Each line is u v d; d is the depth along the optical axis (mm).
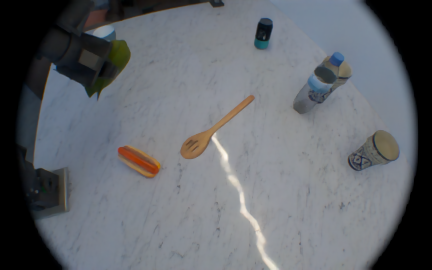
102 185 431
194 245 375
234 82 591
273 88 581
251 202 418
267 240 379
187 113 532
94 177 439
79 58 261
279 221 398
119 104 547
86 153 470
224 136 498
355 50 544
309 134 503
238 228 391
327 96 521
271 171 452
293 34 729
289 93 572
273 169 455
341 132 507
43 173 368
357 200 416
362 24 478
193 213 405
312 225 392
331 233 383
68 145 480
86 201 411
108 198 416
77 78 289
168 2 2317
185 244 375
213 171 451
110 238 375
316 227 390
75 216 393
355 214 400
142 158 448
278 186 435
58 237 366
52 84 595
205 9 815
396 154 353
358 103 560
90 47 286
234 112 524
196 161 463
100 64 283
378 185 432
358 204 411
